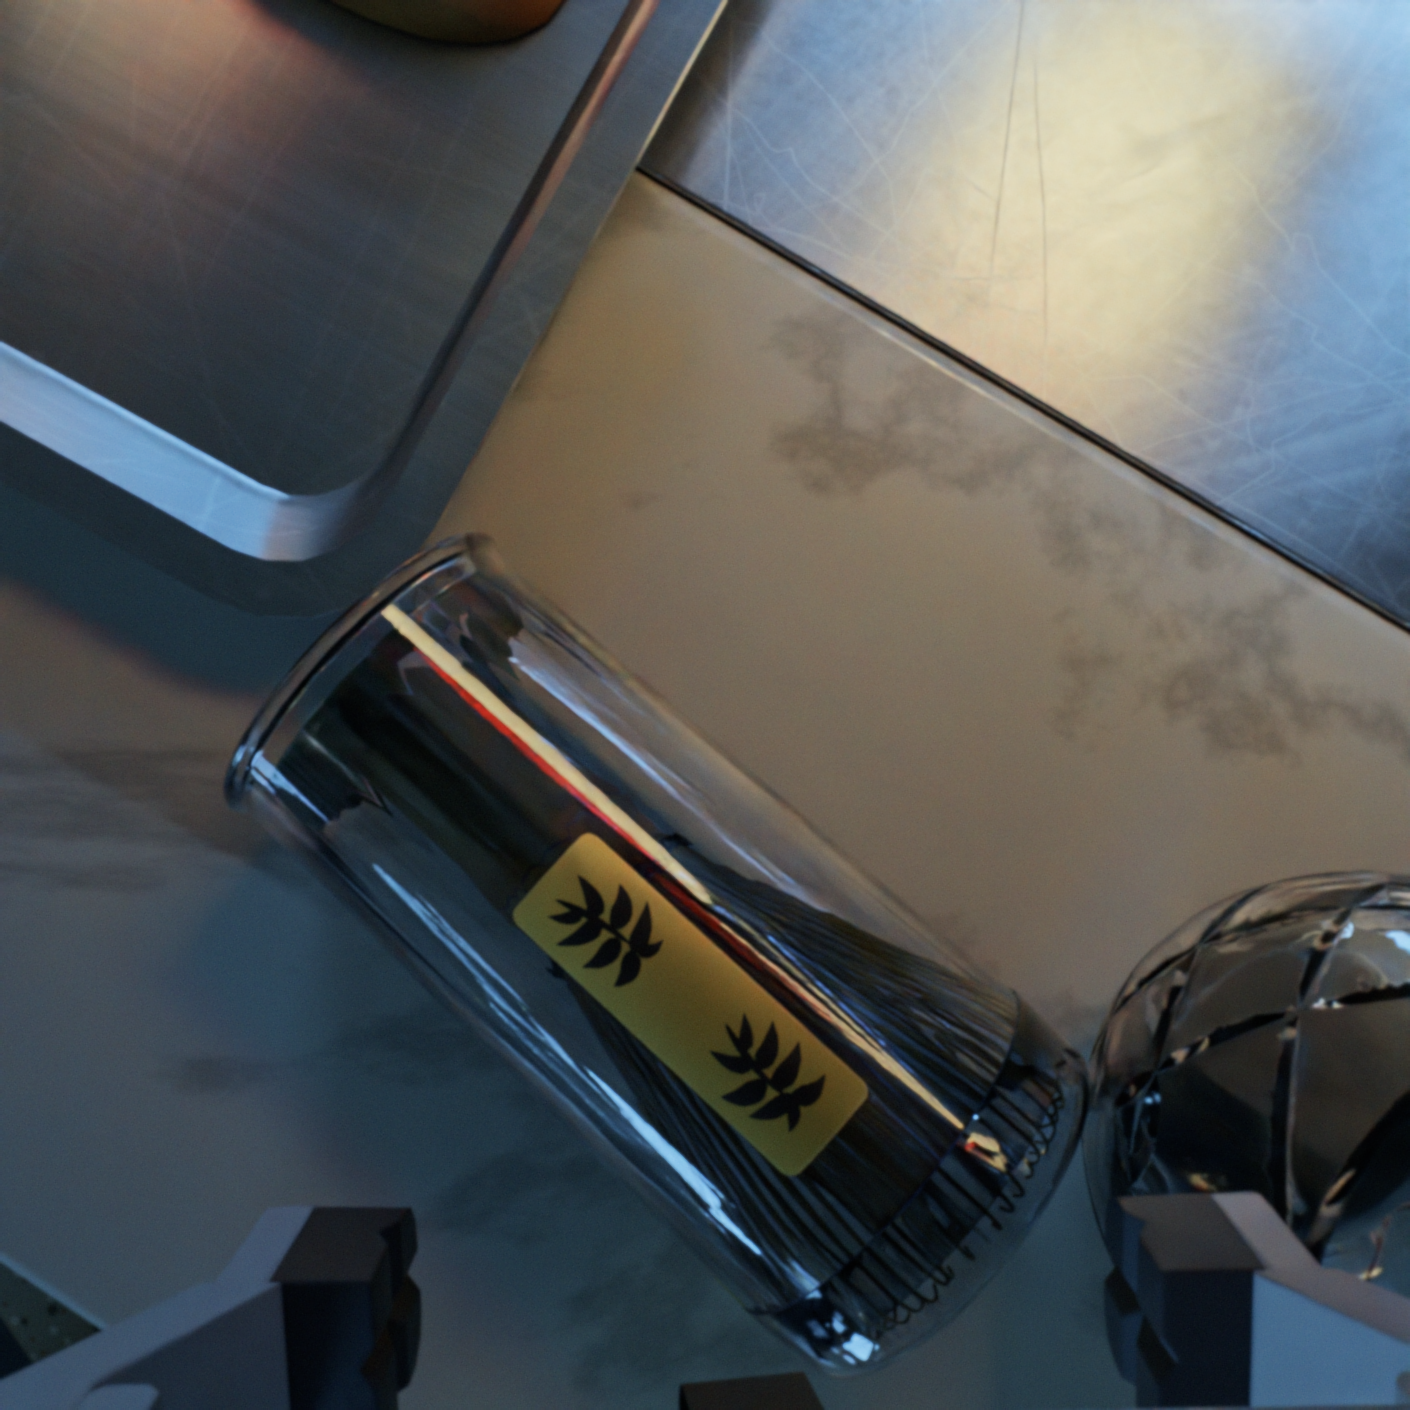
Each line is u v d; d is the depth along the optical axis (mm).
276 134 241
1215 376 236
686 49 219
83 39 243
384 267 240
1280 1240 123
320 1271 122
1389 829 235
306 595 223
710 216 243
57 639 248
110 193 243
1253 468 236
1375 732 235
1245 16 236
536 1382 243
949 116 239
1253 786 236
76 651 248
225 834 246
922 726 239
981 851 238
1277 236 236
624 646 242
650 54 220
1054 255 238
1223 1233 125
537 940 182
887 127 239
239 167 242
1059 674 238
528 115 239
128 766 247
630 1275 242
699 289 241
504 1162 243
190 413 242
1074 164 238
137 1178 247
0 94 244
